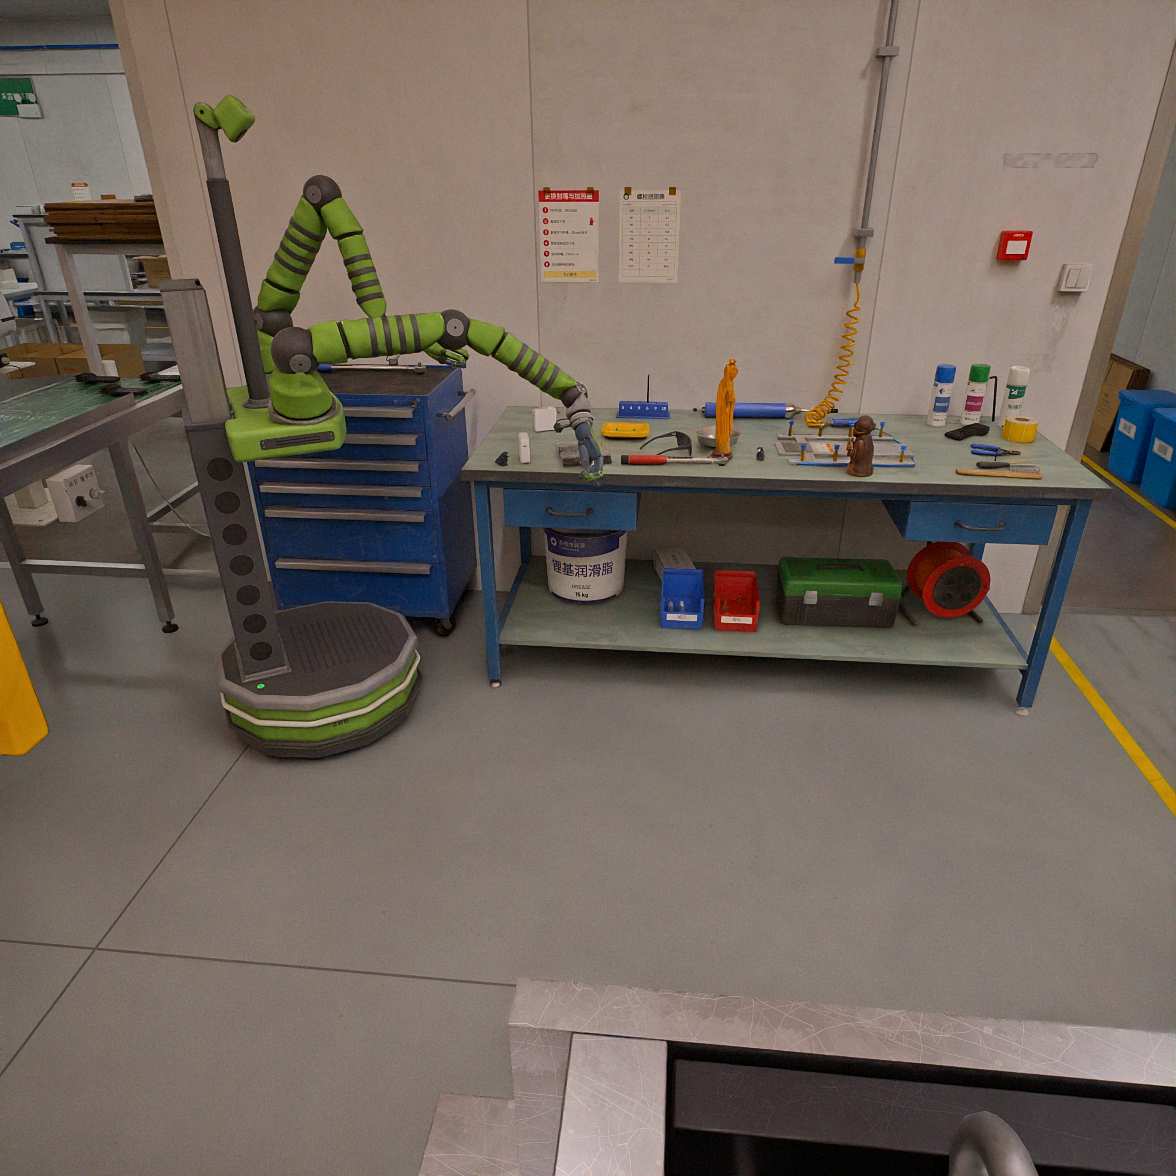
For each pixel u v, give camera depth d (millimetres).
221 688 2489
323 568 3021
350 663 2574
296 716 2442
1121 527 4156
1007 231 2707
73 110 9388
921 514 2464
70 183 9759
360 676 2508
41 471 2555
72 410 2992
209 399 2139
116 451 2927
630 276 2924
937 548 2916
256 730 2497
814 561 2970
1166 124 2555
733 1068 500
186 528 3801
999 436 2787
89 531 4177
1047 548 3225
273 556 3060
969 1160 395
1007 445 2699
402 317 2104
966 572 2811
